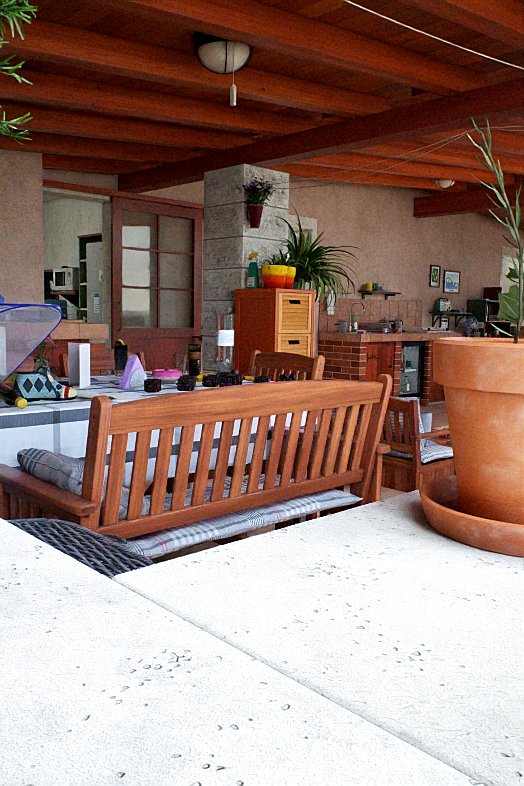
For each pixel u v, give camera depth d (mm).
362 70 3066
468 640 363
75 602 401
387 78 3215
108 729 280
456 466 558
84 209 8248
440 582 442
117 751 266
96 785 247
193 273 6554
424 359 8487
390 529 550
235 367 4802
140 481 1786
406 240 8922
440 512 528
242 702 301
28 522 1626
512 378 481
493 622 385
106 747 268
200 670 328
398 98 4106
